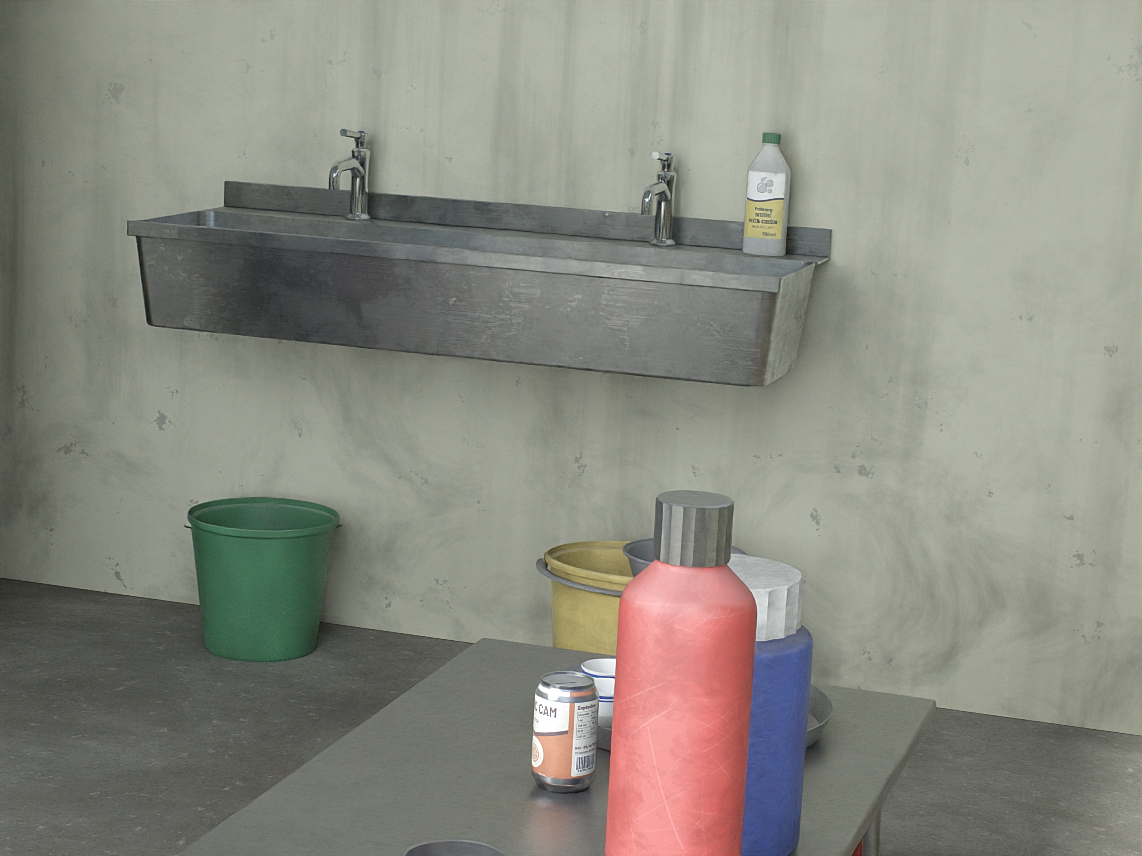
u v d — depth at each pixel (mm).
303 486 4681
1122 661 4239
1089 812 3825
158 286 4274
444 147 4477
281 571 4370
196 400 4723
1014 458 4240
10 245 4796
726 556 2031
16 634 4517
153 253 4259
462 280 4086
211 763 3840
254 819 2312
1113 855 3634
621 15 4331
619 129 4367
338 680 4330
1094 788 3945
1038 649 4282
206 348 4697
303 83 4544
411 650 4548
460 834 2300
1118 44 4071
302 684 4294
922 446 4288
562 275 4026
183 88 4623
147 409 4760
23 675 4261
